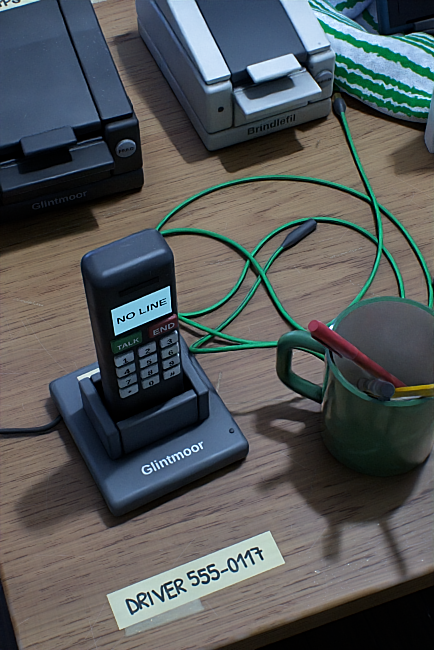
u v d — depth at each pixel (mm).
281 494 714
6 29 844
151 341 647
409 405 643
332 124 919
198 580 680
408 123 918
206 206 866
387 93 912
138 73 961
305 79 866
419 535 695
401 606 1448
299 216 858
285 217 858
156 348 656
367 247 838
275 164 892
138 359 655
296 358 778
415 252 834
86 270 595
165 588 677
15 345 789
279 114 895
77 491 719
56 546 696
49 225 857
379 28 945
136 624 664
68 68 832
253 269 827
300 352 781
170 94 944
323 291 813
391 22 939
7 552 694
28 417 753
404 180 879
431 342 698
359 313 692
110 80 828
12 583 681
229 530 700
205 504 711
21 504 714
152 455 711
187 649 654
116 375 658
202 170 890
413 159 893
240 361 777
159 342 651
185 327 796
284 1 878
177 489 718
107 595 675
